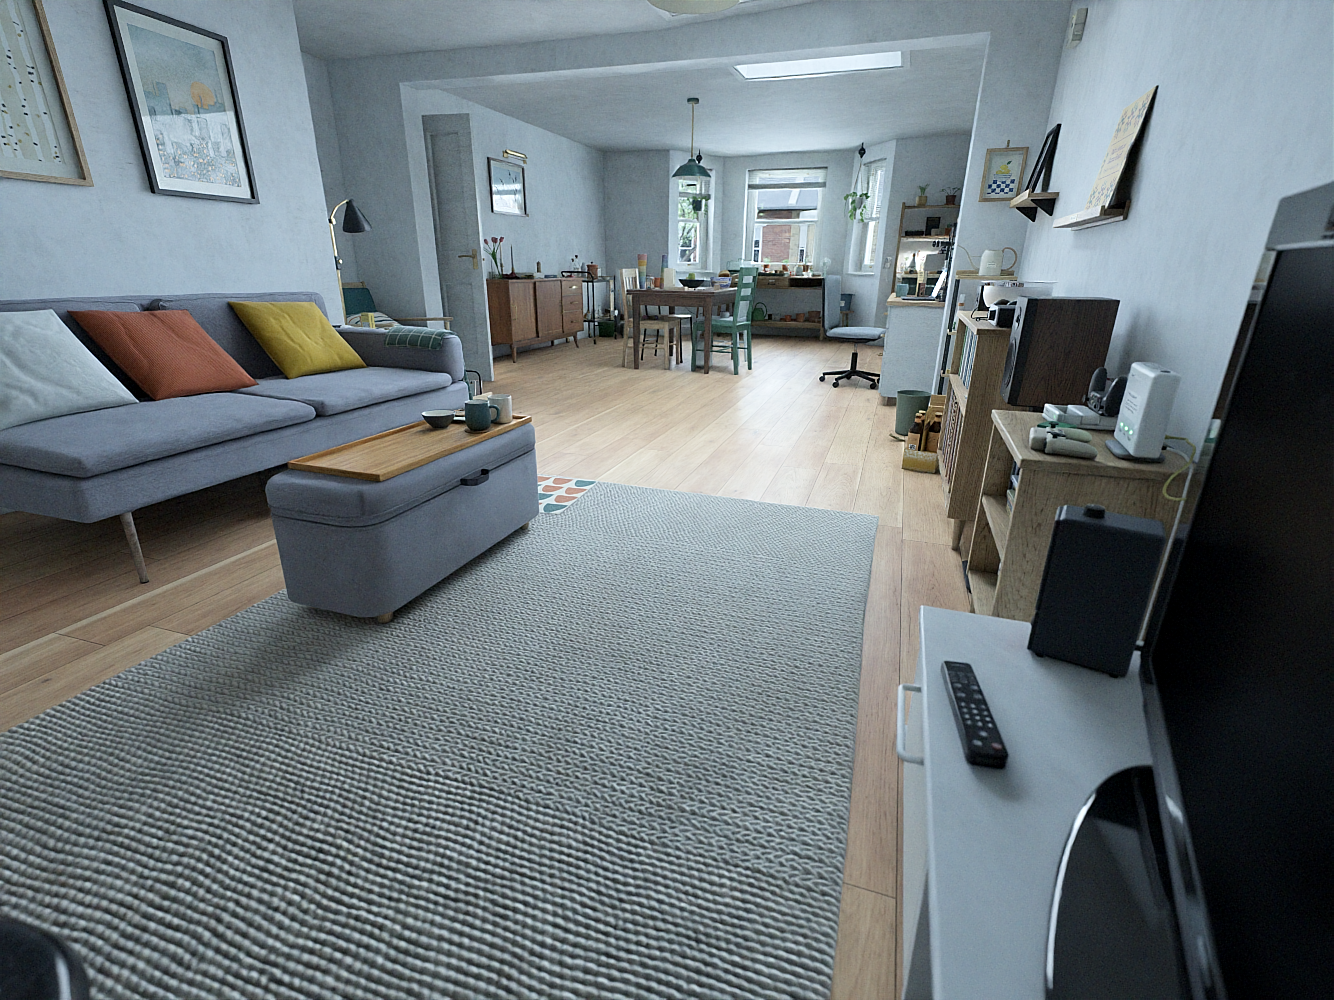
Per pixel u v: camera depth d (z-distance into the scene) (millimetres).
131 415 2189
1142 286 1752
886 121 6797
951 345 3940
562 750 1371
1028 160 3541
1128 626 941
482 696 1533
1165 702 731
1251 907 439
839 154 8639
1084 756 817
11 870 1108
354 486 1691
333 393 2691
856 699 1545
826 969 956
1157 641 819
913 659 1718
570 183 8110
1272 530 530
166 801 1240
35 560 2219
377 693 1543
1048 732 857
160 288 3048
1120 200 2044
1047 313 1779
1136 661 1015
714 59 3901
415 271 4979
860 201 8062
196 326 2735
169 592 2016
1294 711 432
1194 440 1342
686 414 4481
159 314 2617
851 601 1992
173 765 1326
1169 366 1511
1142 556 908
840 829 1191
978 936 597
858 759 1368
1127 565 920
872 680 1628
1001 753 788
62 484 1853
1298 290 591
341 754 1357
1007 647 1046
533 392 5165
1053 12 3325
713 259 9475
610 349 7801
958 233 3749
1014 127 3516
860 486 3059
